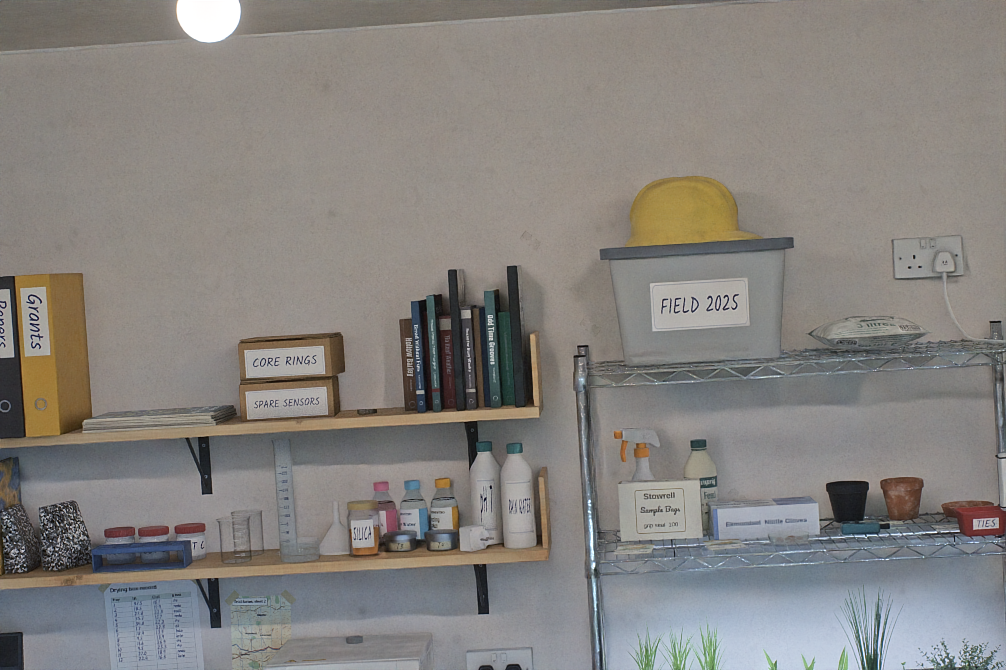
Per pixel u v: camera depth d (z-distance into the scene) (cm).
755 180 429.7
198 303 437.6
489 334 414.9
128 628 441.2
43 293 412.6
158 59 436.1
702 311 395.8
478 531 415.8
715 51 429.1
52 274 414.5
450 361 420.7
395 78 433.3
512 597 436.1
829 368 430.3
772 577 432.7
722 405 431.9
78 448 440.3
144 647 441.1
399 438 436.2
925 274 425.0
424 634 427.5
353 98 434.0
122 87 436.8
